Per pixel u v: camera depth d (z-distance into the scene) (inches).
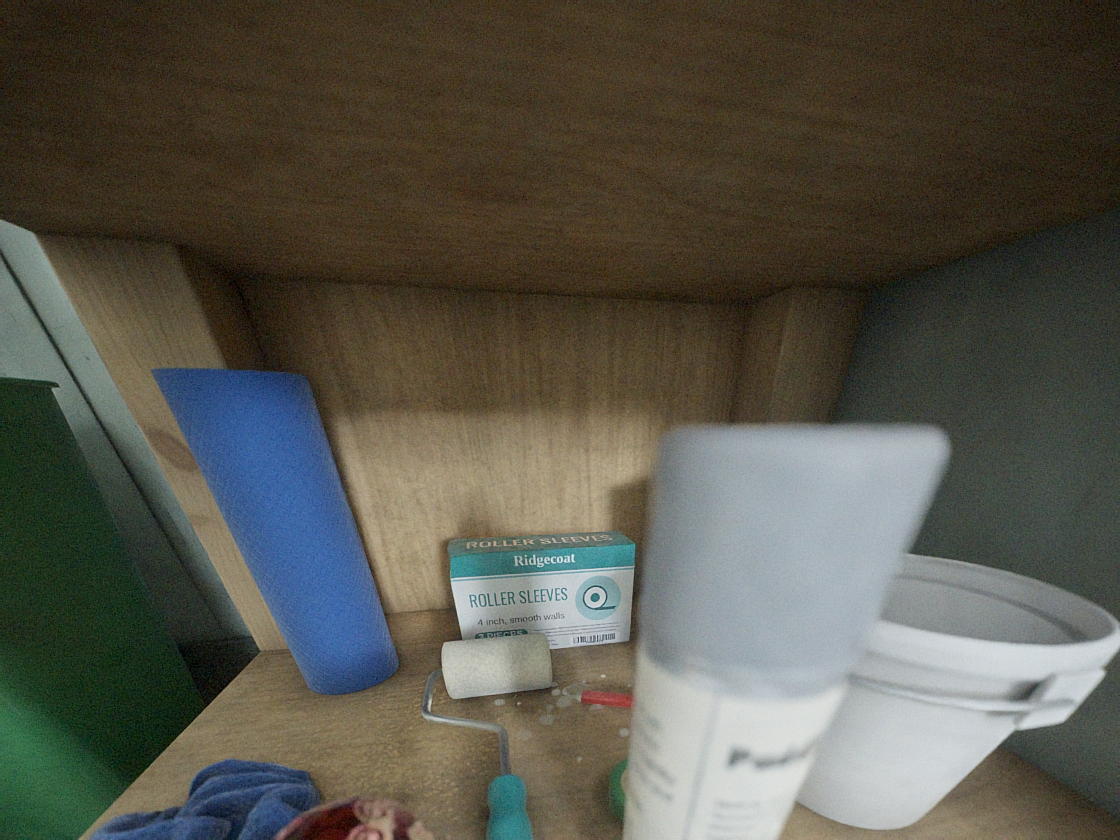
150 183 8.68
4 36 5.34
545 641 14.89
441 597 22.53
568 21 5.14
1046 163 7.98
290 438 11.47
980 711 7.68
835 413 18.20
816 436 2.88
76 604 14.10
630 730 13.91
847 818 10.49
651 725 5.11
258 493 11.60
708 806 5.09
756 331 17.66
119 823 8.95
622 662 17.80
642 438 20.20
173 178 8.50
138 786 11.78
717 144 7.44
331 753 12.95
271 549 12.46
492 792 10.33
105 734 14.89
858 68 5.82
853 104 6.49
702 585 3.71
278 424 11.15
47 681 13.11
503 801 10.02
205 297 12.65
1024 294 11.50
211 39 5.38
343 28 5.23
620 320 17.44
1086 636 8.27
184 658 21.89
